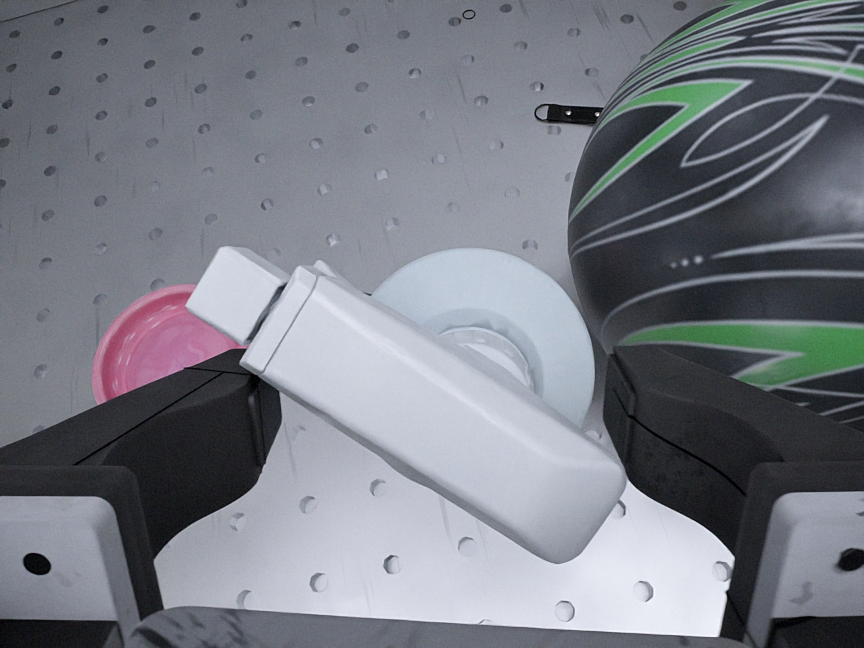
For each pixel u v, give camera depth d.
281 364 0.120
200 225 0.592
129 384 0.525
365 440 0.122
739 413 0.109
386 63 0.644
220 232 0.586
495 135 0.593
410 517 0.465
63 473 0.075
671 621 0.419
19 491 0.072
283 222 0.582
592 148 0.361
